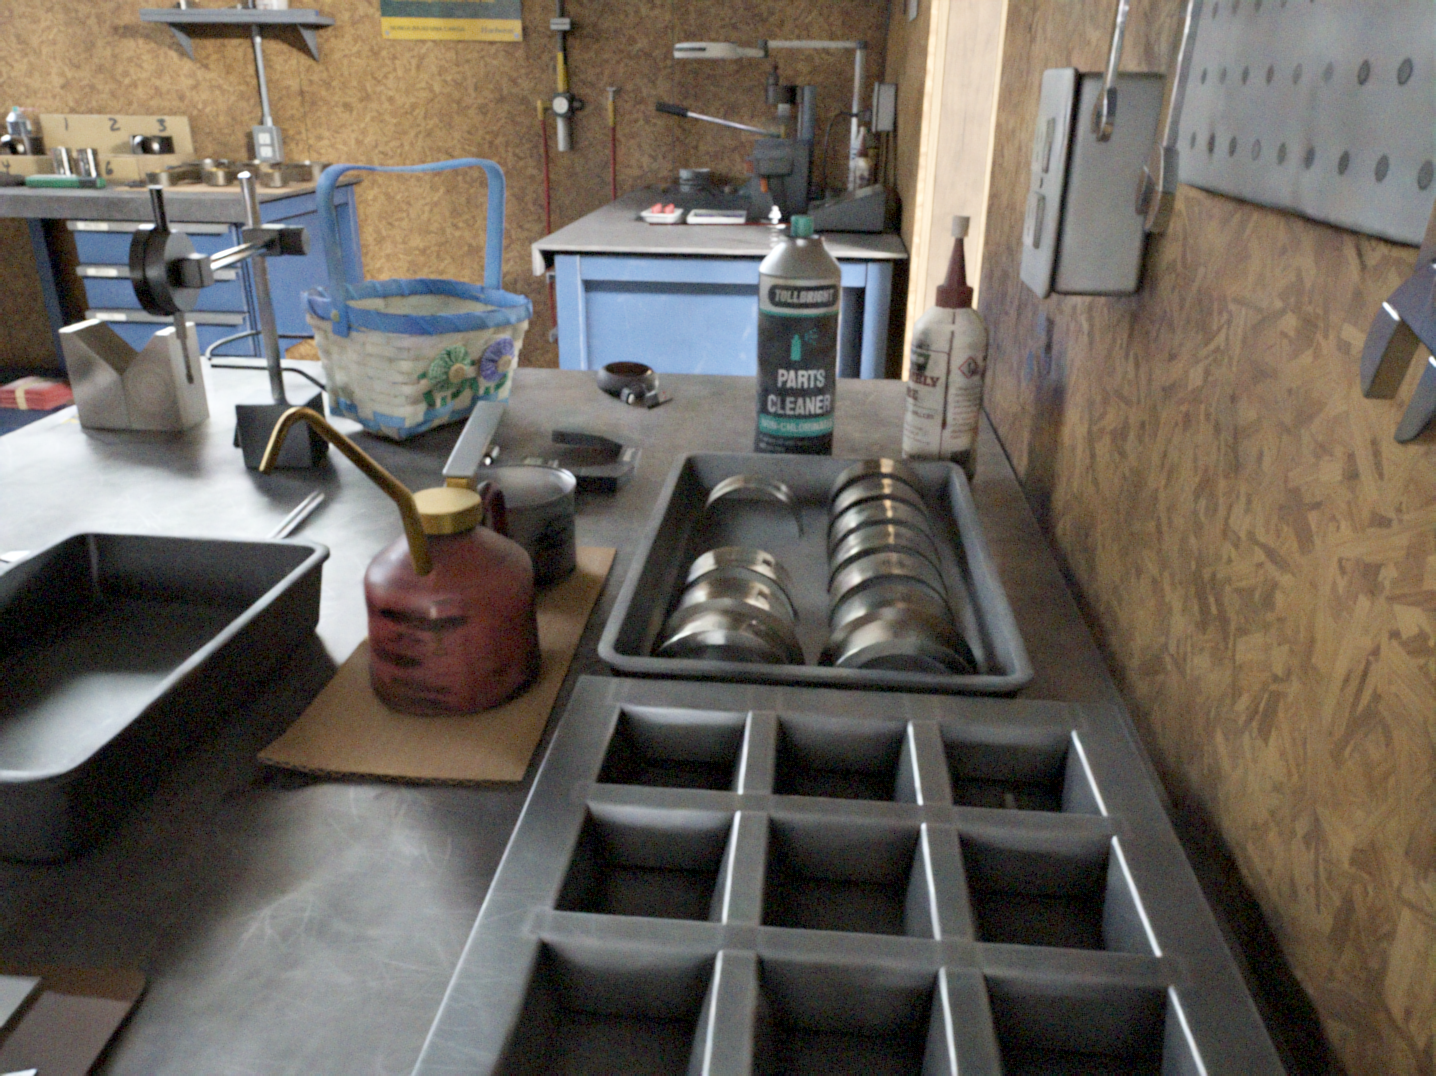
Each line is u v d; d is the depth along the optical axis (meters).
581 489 0.884
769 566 0.661
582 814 0.443
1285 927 0.391
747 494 0.860
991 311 1.122
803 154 2.611
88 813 0.451
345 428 1.032
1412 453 0.326
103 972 0.397
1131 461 0.610
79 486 0.878
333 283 0.930
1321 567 0.380
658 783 0.507
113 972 0.397
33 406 3.533
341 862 0.459
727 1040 0.338
